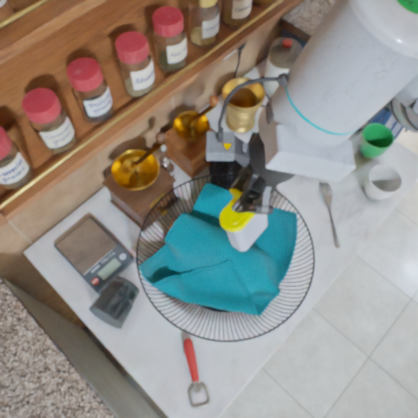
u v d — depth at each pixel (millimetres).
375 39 305
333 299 1672
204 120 992
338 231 985
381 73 325
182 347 859
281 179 508
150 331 874
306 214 1006
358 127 403
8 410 694
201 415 799
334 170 433
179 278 909
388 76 327
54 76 690
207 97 1154
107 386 1020
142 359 848
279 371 1542
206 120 985
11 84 636
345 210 1012
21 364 729
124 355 851
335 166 426
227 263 872
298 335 1605
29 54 625
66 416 690
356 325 1623
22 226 903
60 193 930
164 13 660
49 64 666
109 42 733
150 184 870
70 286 920
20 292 1022
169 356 851
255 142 497
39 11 453
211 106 977
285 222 926
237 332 874
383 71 323
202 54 758
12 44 429
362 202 1022
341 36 325
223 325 862
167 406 807
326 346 1585
